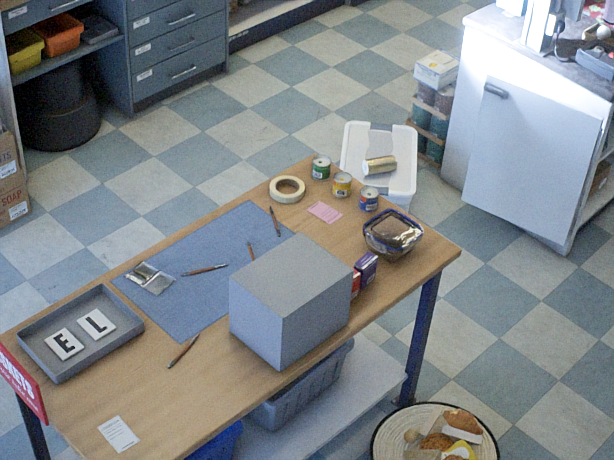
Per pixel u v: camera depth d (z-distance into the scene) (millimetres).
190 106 4668
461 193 4254
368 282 2699
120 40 4290
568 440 3243
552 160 3660
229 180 4247
